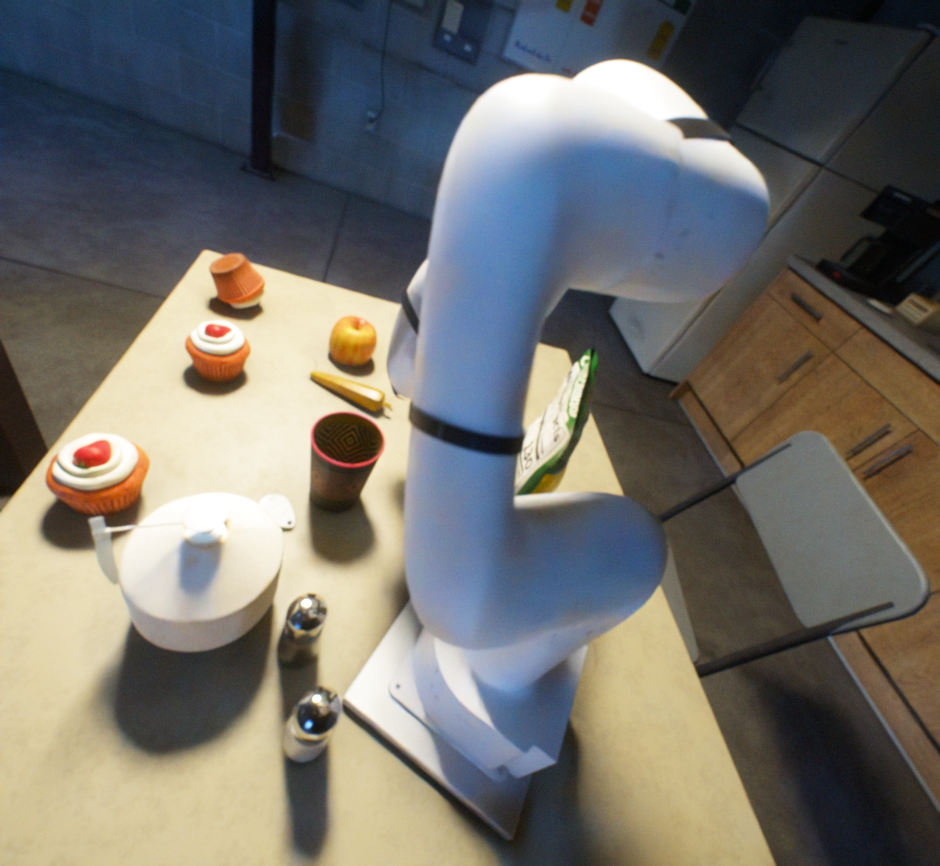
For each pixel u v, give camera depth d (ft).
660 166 0.609
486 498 0.627
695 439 8.060
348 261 8.117
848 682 5.372
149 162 8.014
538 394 2.842
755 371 7.164
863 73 6.013
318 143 9.551
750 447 6.989
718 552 6.154
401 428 2.203
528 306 0.571
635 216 0.618
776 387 6.784
